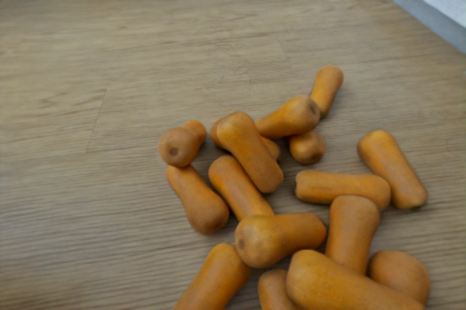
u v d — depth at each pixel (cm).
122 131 44.8
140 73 56.0
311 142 34.7
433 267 29.3
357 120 44.6
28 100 51.2
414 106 46.3
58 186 38.0
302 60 57.1
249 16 72.1
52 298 28.7
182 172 33.0
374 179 30.6
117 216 34.6
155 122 46.0
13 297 28.9
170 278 29.5
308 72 54.1
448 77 51.2
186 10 76.1
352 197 27.2
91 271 30.3
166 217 34.3
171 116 46.8
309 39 62.8
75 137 44.3
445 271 29.0
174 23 70.9
